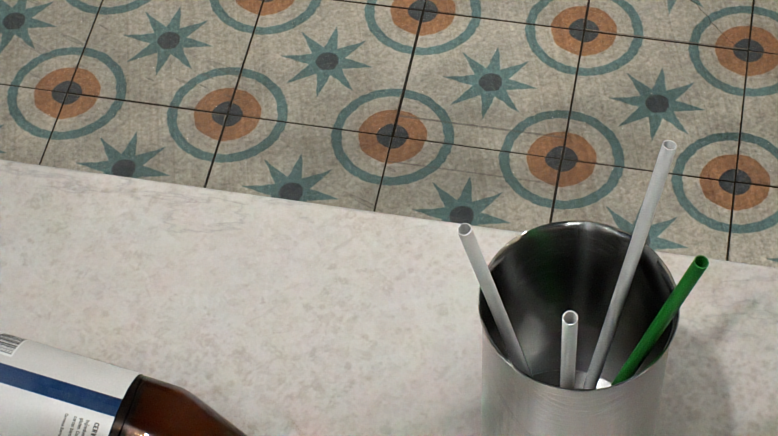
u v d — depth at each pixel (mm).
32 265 940
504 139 2125
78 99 2181
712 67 2181
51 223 955
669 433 871
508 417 790
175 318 918
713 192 2071
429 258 935
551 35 2219
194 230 950
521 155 2111
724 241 2031
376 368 897
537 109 2150
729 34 2210
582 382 886
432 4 2254
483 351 787
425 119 2147
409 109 2157
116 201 963
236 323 915
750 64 2182
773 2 2239
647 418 795
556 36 2217
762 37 2206
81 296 928
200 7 2263
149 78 2197
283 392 891
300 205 957
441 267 931
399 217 951
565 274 820
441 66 2195
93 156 2129
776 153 2101
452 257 935
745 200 2063
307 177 2101
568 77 2178
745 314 909
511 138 2126
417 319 913
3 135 2152
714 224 2045
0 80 2203
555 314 848
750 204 2059
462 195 2079
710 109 2143
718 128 2125
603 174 2091
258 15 2254
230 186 2097
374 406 884
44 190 968
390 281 927
